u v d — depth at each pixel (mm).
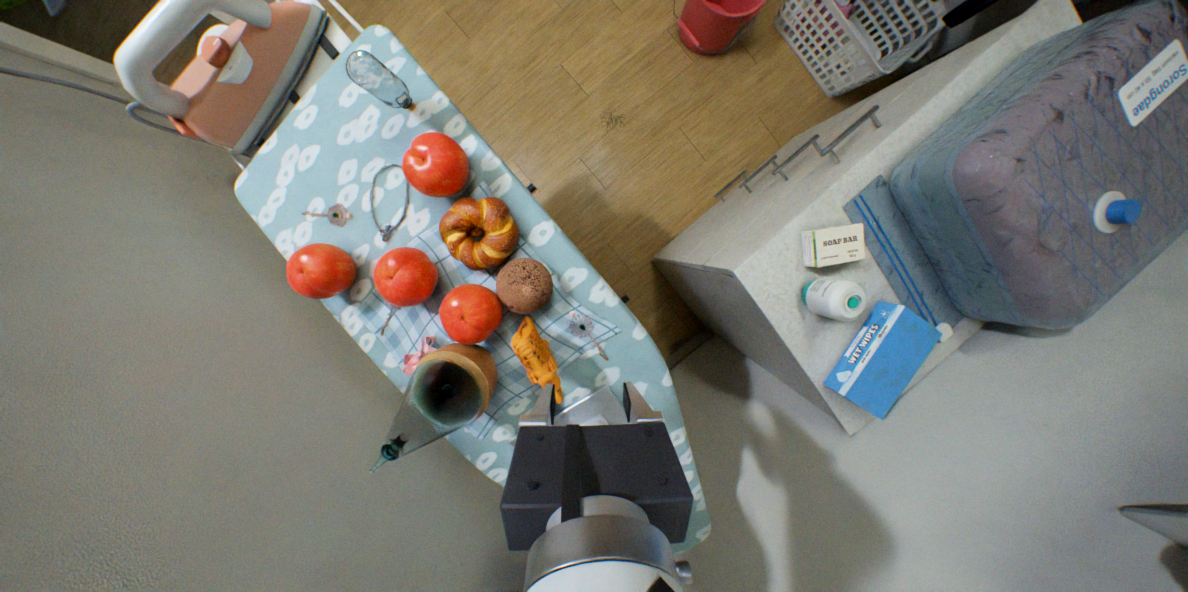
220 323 328
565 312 423
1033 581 260
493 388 381
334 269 362
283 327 397
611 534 117
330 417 373
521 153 1230
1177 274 338
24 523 148
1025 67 378
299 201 404
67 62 328
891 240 463
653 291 1307
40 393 183
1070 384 350
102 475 187
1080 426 316
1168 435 260
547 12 1146
